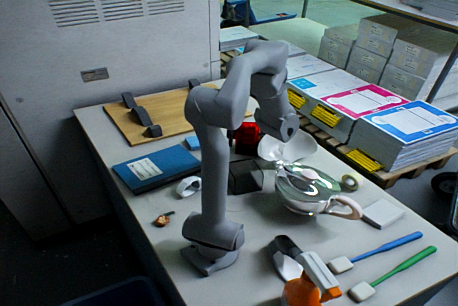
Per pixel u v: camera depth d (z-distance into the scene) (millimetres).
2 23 1058
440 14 2115
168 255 820
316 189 842
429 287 766
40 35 1123
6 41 1094
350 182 993
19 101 1239
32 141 1369
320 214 897
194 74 1475
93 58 1246
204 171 610
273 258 794
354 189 977
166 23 1273
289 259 777
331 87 2500
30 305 1574
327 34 3008
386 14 2678
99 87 1332
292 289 650
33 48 1140
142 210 927
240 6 3981
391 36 2486
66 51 1191
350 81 2570
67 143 1443
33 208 1607
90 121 1253
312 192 840
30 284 1652
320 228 883
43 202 1608
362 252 829
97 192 1710
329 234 869
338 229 881
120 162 1079
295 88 2520
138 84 1394
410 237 844
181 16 1279
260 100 785
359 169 2288
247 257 816
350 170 1054
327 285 537
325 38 3025
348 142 2252
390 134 1944
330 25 4374
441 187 2070
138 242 1254
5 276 1684
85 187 1654
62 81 1255
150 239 855
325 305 729
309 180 845
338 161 1087
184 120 1243
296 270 779
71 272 1700
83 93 1321
